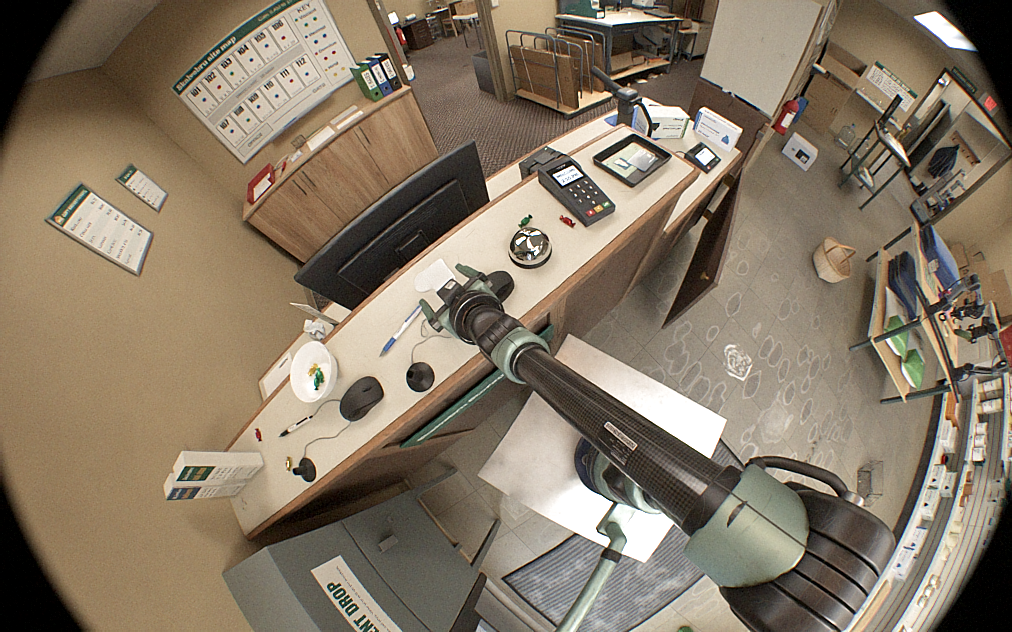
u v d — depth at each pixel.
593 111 2.282
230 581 0.214
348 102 1.593
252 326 1.032
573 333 1.094
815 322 1.220
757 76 0.908
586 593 0.234
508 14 1.643
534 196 0.579
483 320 0.308
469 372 0.463
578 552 1.055
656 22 1.672
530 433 0.581
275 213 1.511
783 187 1.659
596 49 1.779
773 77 0.818
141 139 0.445
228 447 0.465
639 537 0.444
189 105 0.686
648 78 2.536
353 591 0.324
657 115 0.893
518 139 2.218
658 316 1.470
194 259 0.781
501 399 1.141
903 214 1.195
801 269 1.375
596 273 0.660
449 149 2.311
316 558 0.331
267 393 0.825
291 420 0.472
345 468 0.422
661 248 1.154
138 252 0.432
